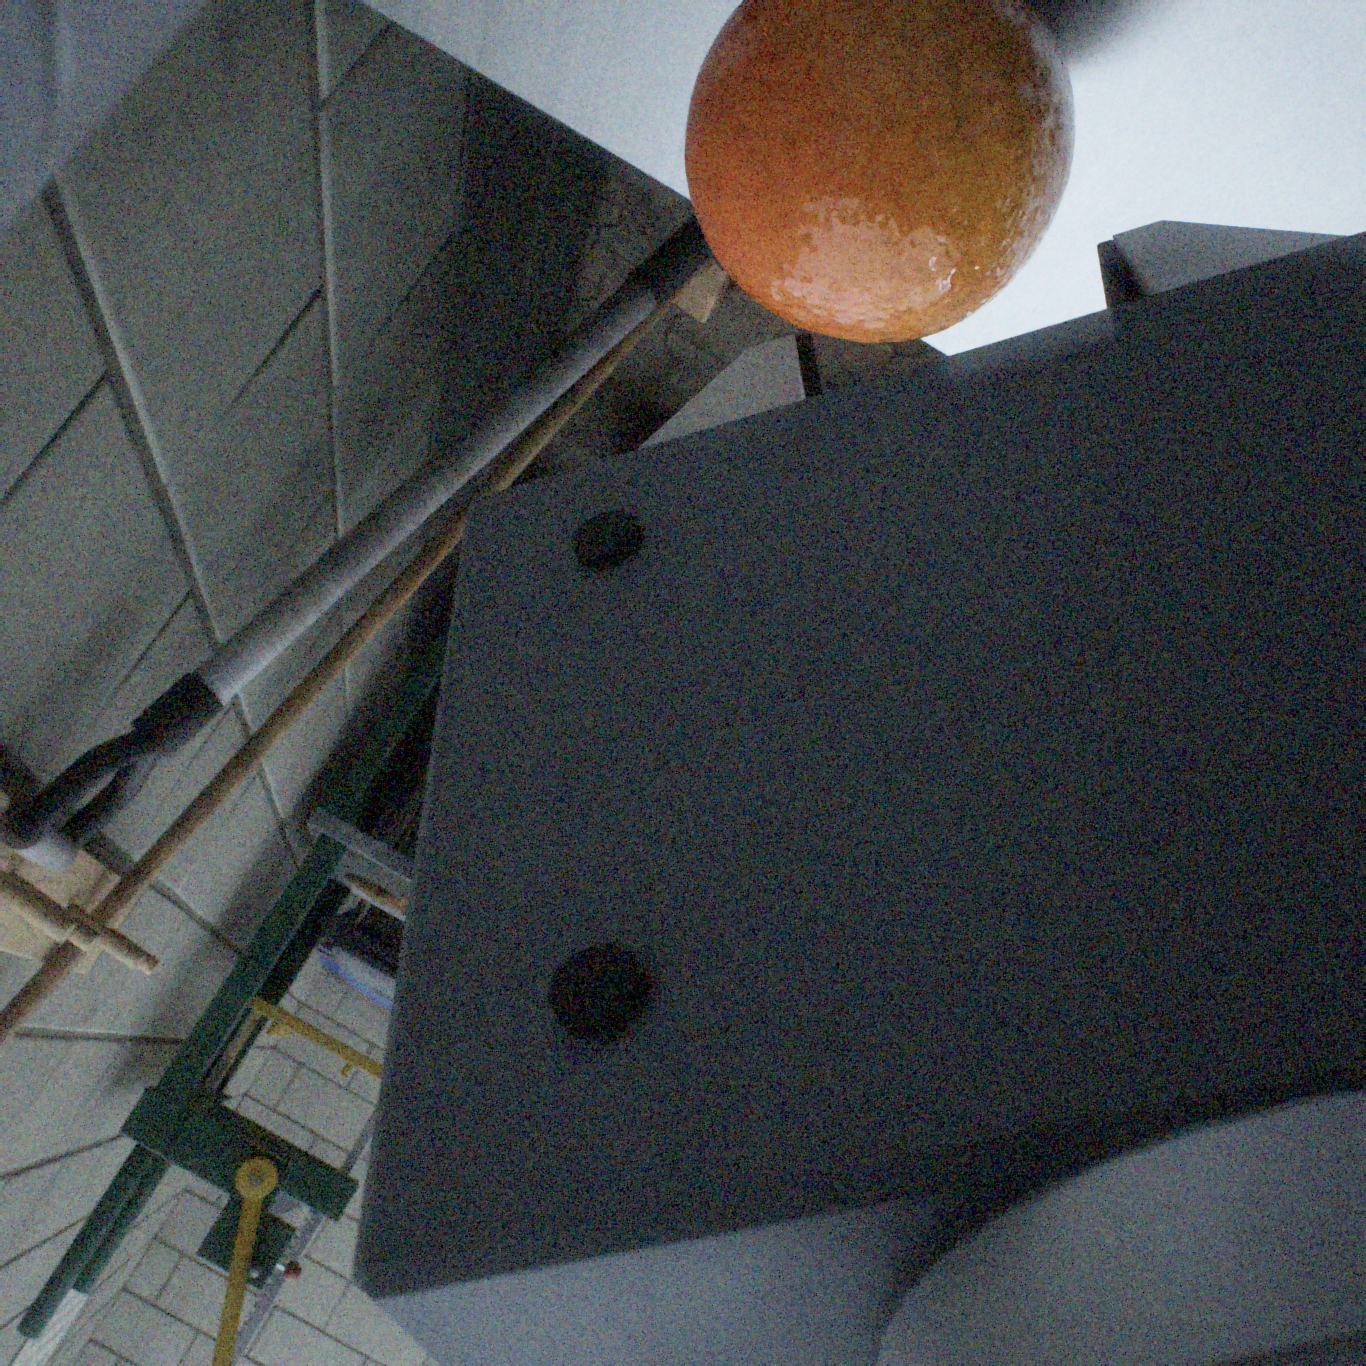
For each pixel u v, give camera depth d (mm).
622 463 135
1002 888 86
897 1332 81
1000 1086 76
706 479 128
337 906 3039
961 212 212
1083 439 115
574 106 316
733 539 120
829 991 84
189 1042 2293
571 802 103
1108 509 108
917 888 88
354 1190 2559
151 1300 5451
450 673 120
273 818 2287
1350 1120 68
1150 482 109
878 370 1899
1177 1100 73
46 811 974
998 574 106
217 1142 2250
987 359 128
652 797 101
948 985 82
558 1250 79
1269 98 229
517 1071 87
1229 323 120
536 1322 83
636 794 102
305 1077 5763
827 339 1894
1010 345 128
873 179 208
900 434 124
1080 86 245
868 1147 76
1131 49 234
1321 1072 71
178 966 2244
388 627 2277
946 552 110
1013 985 81
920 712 99
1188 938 79
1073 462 113
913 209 210
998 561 108
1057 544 107
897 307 224
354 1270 82
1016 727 95
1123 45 234
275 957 2353
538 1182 81
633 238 1912
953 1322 75
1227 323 120
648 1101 83
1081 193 266
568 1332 84
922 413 125
